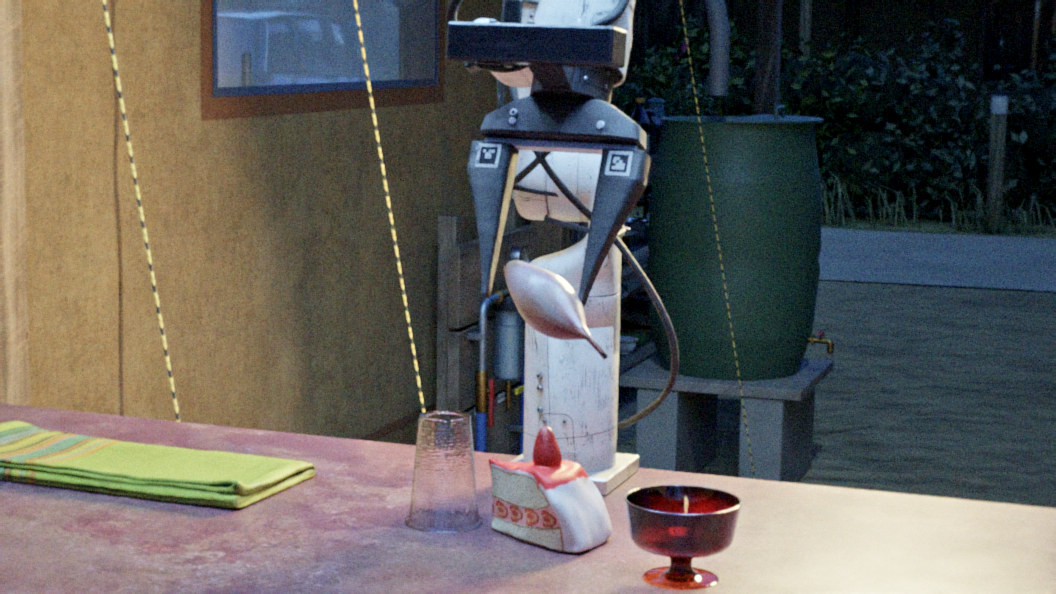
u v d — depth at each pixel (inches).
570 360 67.23
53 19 109.96
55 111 110.69
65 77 111.44
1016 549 60.71
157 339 123.63
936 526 63.49
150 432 76.36
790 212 194.64
